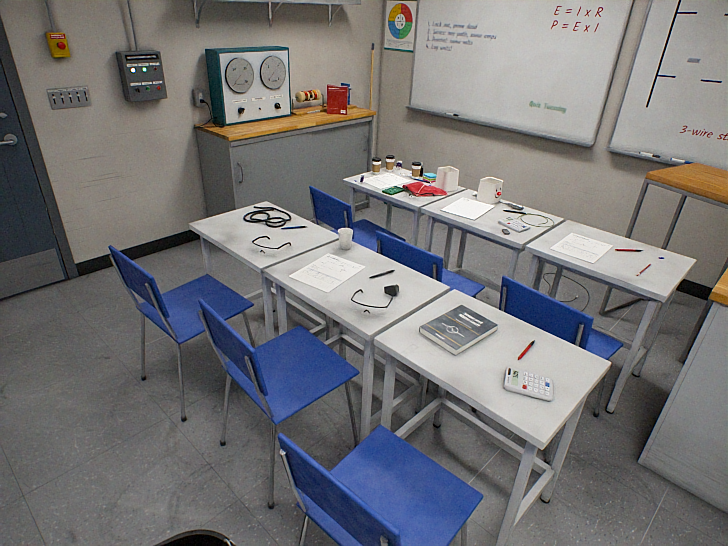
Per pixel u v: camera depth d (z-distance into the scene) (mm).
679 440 2008
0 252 3029
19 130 2864
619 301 3382
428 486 1508
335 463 2121
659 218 3472
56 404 2369
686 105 3127
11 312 3029
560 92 3651
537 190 4058
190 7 3302
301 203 4103
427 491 1494
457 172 3043
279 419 1748
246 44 3693
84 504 1913
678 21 3012
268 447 2185
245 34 3657
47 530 1816
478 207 2831
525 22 3661
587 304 3334
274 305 3114
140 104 3305
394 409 2179
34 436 2195
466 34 4026
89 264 3458
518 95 3887
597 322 3146
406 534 1379
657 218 3482
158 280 3425
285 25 3870
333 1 3803
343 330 2613
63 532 1811
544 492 1969
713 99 3019
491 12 3817
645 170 3433
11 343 2764
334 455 2158
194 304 2363
